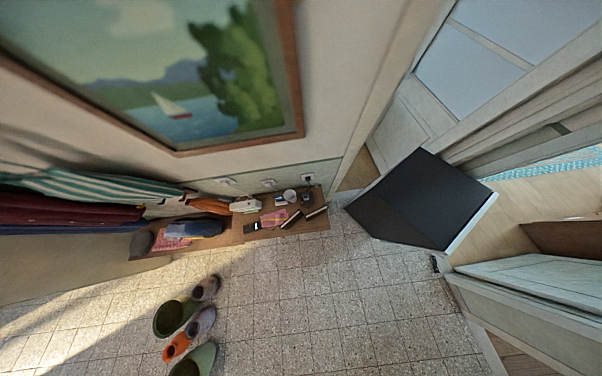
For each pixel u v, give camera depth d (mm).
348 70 281
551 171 1628
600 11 429
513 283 933
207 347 1146
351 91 327
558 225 1205
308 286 1365
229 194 928
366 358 1128
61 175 364
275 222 895
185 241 1197
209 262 1534
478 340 1117
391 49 251
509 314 887
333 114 387
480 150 799
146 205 904
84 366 1254
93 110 268
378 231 1228
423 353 1113
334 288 1341
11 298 741
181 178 619
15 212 486
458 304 1213
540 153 667
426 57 961
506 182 1627
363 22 216
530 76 564
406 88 1153
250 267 1479
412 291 1282
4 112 266
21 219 525
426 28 229
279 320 1275
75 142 355
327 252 1477
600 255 1047
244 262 1505
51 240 880
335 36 228
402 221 807
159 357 1238
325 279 1377
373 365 1109
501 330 940
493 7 631
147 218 1250
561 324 690
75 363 1268
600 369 611
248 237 876
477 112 746
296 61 238
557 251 1232
